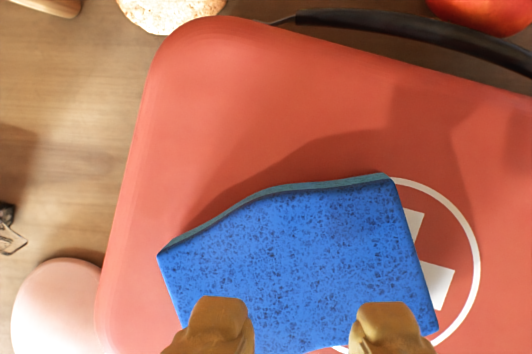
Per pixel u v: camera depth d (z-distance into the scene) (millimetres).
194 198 221
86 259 316
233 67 210
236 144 215
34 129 304
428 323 192
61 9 268
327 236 190
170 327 231
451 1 222
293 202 189
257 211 191
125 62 292
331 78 208
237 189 219
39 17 291
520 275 214
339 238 190
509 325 218
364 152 212
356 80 207
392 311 137
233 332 134
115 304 232
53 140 304
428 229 215
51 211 312
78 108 299
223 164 217
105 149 302
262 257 194
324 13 218
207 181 219
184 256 196
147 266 227
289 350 199
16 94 301
